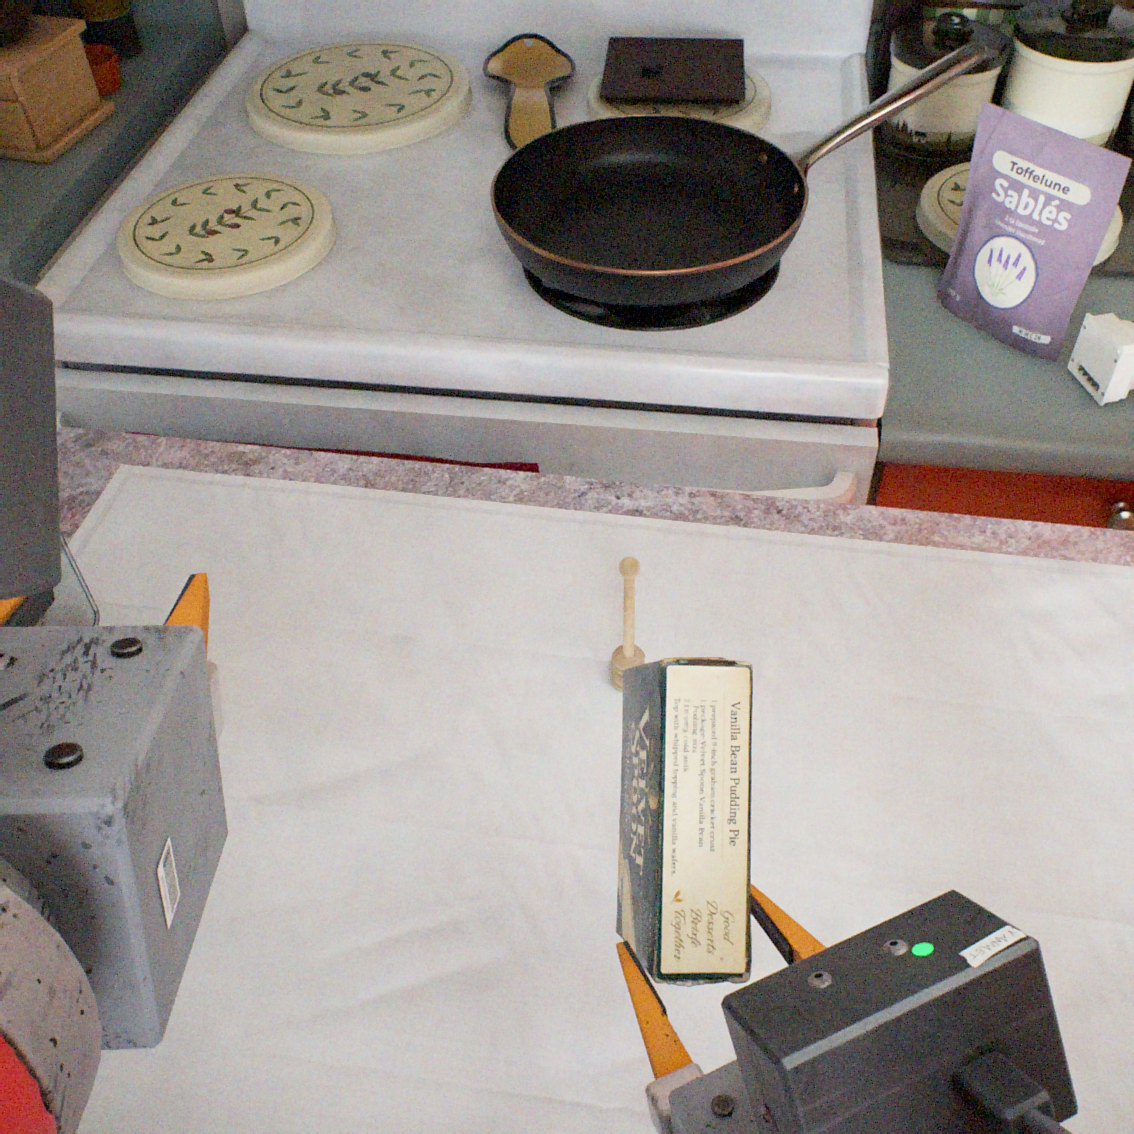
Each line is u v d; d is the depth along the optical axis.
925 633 0.743
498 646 0.743
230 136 1.253
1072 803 0.654
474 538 0.811
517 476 0.856
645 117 1.112
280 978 0.593
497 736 0.694
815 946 0.389
